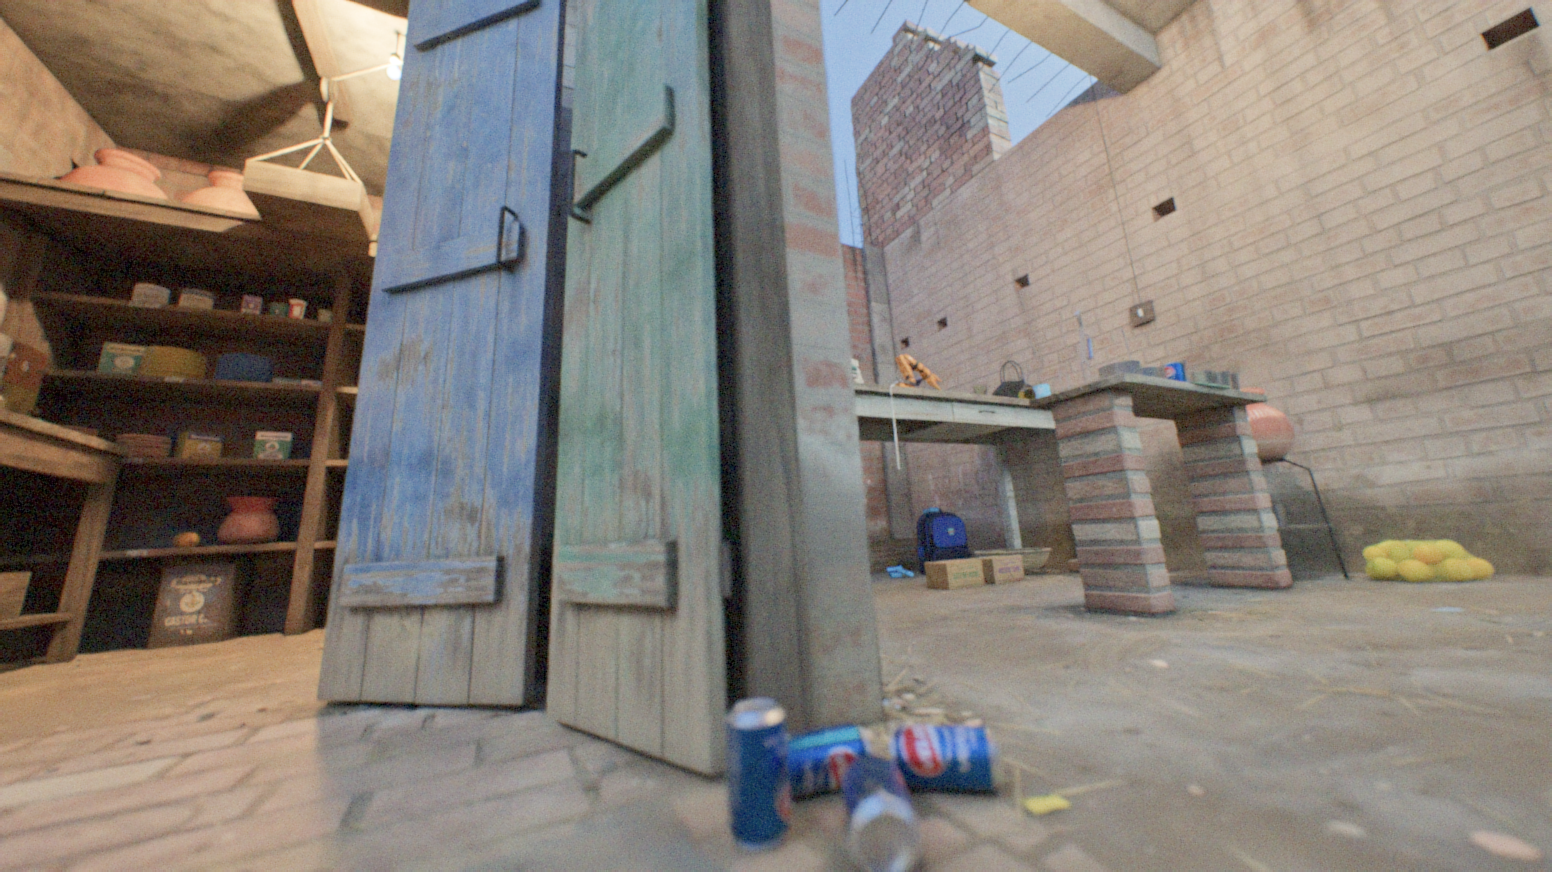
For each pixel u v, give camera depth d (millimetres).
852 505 934
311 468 2690
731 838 558
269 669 1680
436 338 1309
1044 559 3169
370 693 1147
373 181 3300
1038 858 496
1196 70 3003
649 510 835
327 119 2548
